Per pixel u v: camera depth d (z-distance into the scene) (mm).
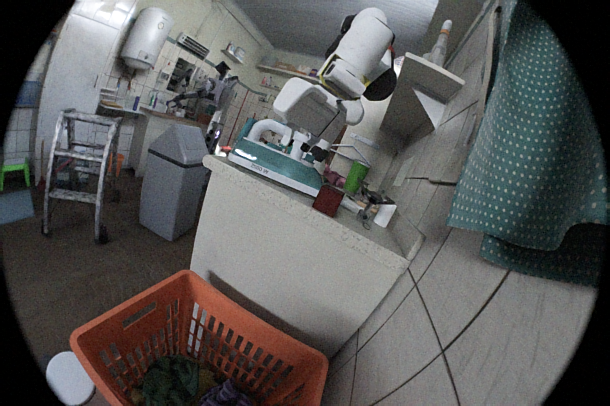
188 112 2247
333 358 456
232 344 444
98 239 834
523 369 55
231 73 2740
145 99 1727
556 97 69
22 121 473
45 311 336
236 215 465
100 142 1439
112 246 937
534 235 92
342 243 397
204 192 2427
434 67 410
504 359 77
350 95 322
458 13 382
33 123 601
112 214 1169
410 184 645
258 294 486
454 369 120
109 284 722
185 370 413
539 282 80
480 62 304
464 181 123
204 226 505
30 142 634
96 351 191
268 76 3324
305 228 416
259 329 408
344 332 430
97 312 556
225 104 1968
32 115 559
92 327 187
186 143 1136
